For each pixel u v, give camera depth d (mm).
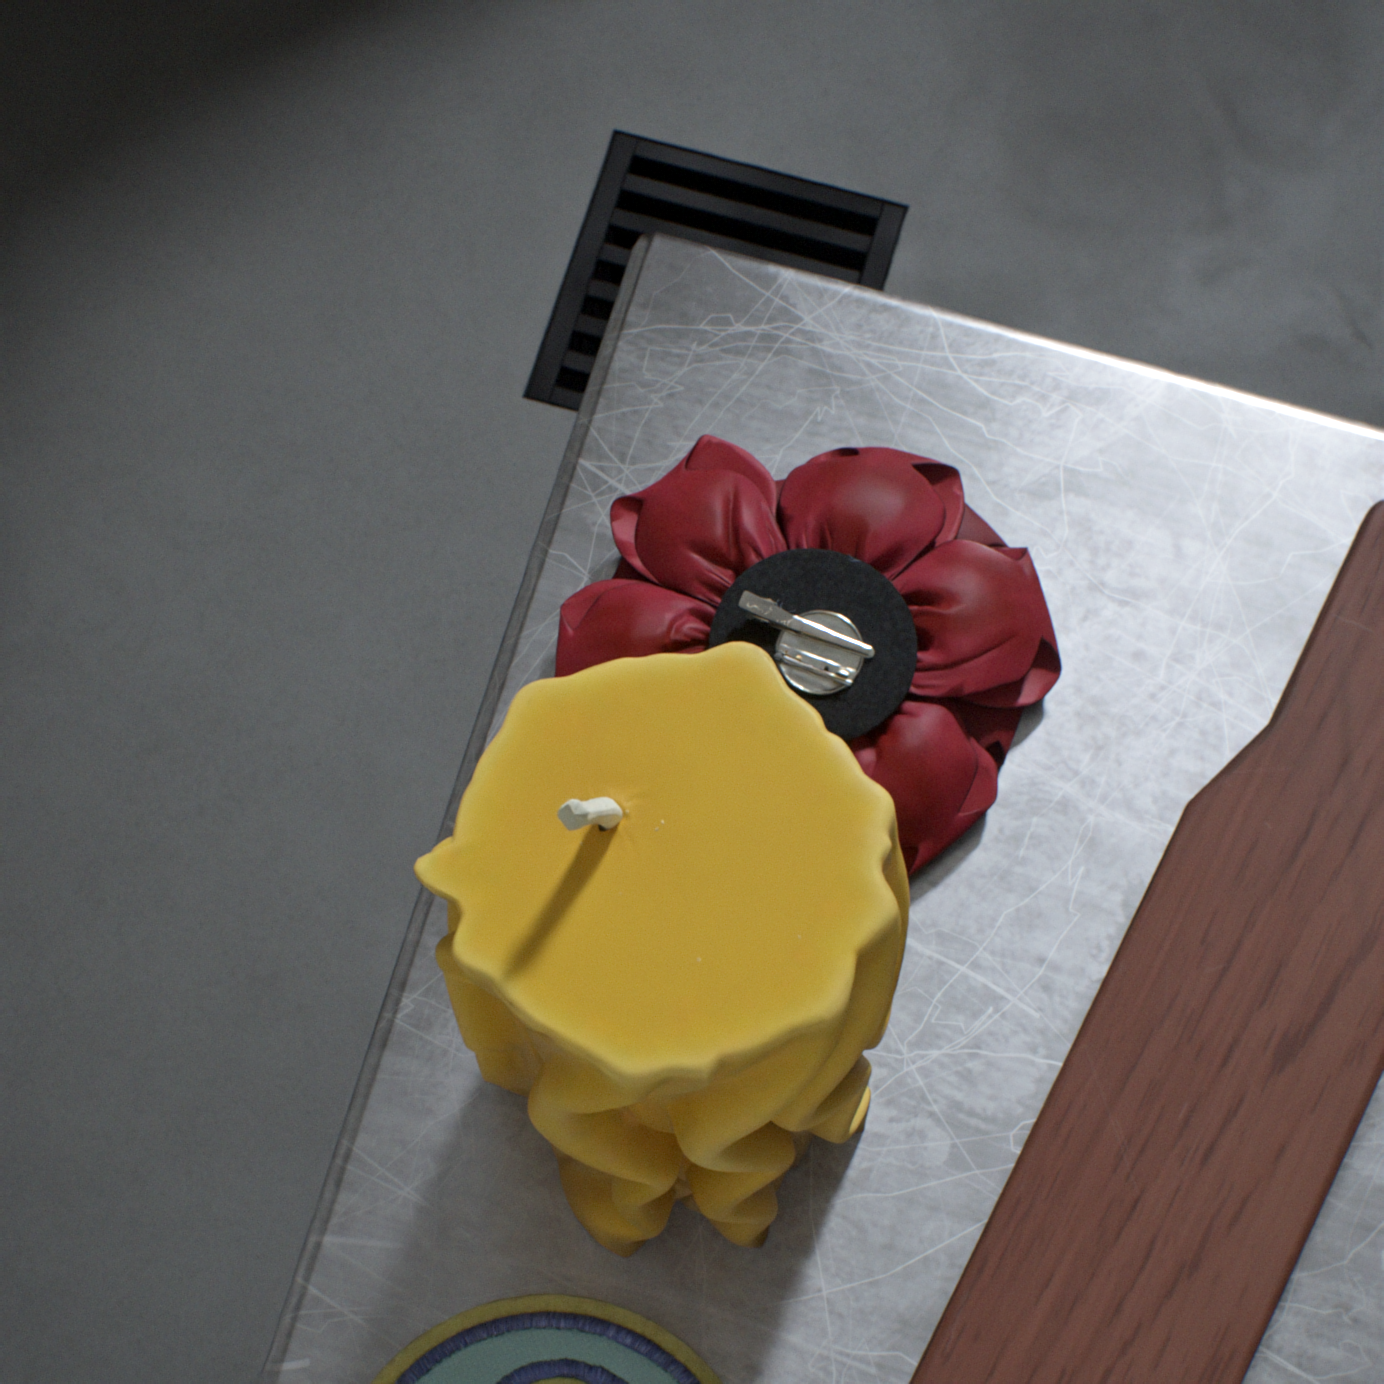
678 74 1603
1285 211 1575
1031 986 553
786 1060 408
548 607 573
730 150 1591
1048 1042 550
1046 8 1609
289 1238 1451
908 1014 552
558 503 579
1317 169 1581
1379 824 532
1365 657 540
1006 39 1604
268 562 1538
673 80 1603
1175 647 568
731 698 410
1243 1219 515
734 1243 542
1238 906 529
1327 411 1545
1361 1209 541
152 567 1539
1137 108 1592
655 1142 455
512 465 1548
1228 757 563
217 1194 1457
